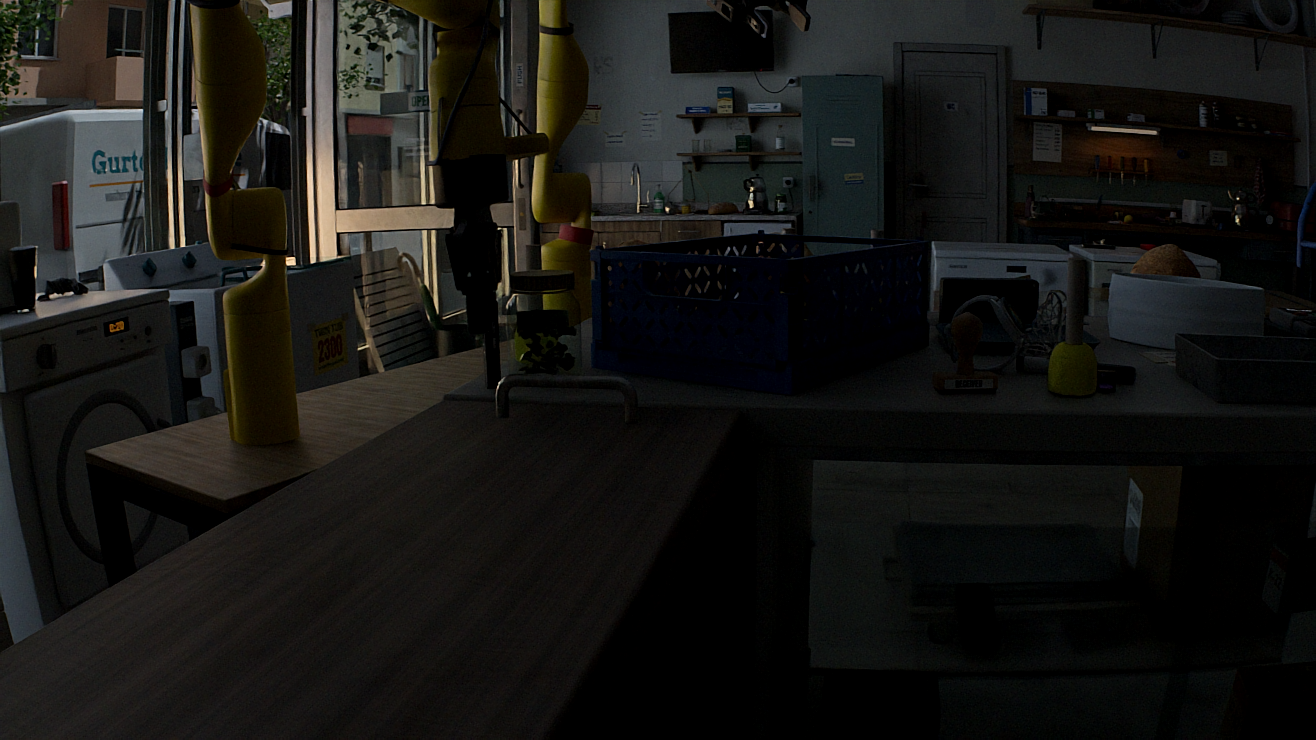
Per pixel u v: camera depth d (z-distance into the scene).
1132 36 6.332
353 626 0.472
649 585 0.550
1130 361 1.098
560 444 0.812
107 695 0.375
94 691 0.376
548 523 0.626
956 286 1.334
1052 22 6.439
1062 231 6.180
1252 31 5.831
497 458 0.772
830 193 6.522
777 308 0.946
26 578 1.700
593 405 0.947
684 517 0.649
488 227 0.968
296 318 2.788
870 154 6.422
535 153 0.995
